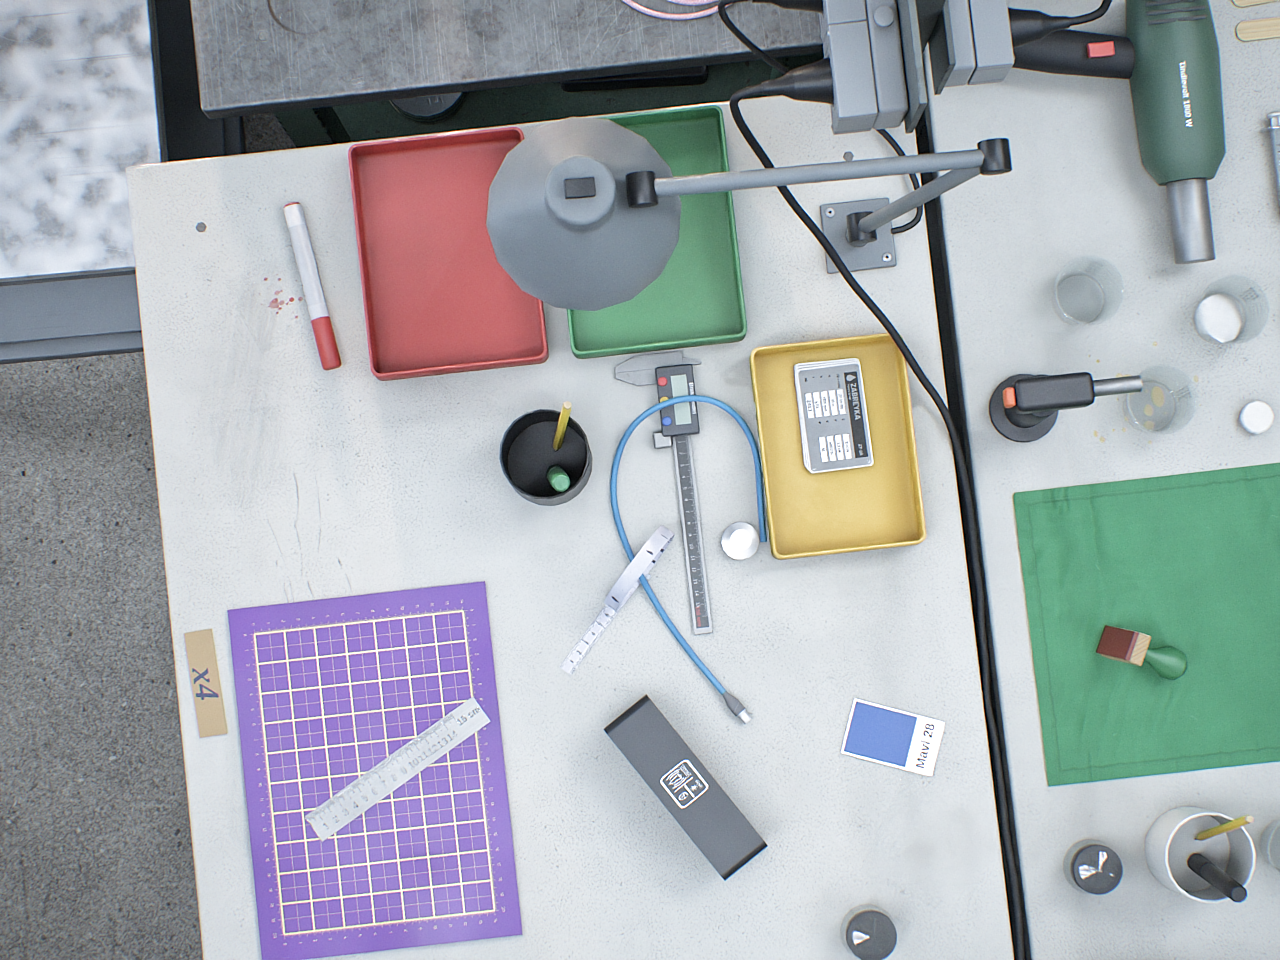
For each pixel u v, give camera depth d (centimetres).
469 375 247.7
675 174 248.6
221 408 247.6
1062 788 250.2
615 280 215.6
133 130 255.6
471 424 247.5
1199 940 249.3
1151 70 247.5
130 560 331.7
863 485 246.7
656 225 215.4
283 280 248.3
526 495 237.4
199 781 245.4
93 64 256.0
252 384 247.7
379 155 248.7
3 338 311.5
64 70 256.0
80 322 311.6
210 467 247.2
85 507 332.2
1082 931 249.3
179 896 329.1
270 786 245.0
